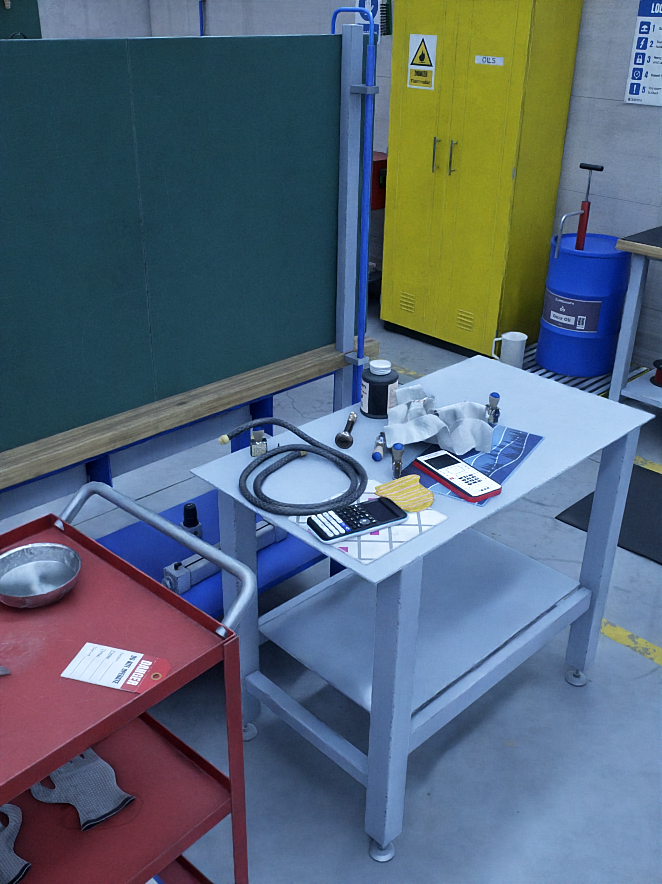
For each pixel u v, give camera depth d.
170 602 1.404
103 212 1.699
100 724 1.143
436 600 2.208
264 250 2.020
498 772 2.146
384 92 4.947
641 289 3.530
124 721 1.177
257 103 1.867
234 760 1.400
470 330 4.506
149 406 1.973
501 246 4.214
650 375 3.861
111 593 1.432
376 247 5.360
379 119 5.034
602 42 3.964
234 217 1.927
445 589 2.250
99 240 1.713
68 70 1.556
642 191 4.044
